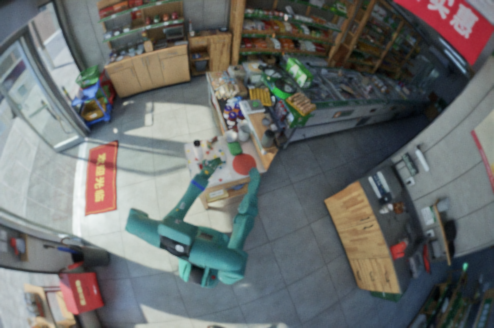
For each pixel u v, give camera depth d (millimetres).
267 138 978
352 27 3146
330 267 1751
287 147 2553
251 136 1538
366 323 1297
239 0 1887
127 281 1332
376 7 2165
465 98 520
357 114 2475
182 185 2039
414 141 1198
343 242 1808
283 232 1929
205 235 1306
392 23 2583
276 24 2622
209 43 2531
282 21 2719
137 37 2103
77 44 1480
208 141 1344
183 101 2743
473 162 541
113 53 1957
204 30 2534
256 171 985
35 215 1206
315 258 1801
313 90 2444
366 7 2332
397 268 1013
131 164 2053
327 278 1677
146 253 1560
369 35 3301
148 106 2599
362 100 2199
